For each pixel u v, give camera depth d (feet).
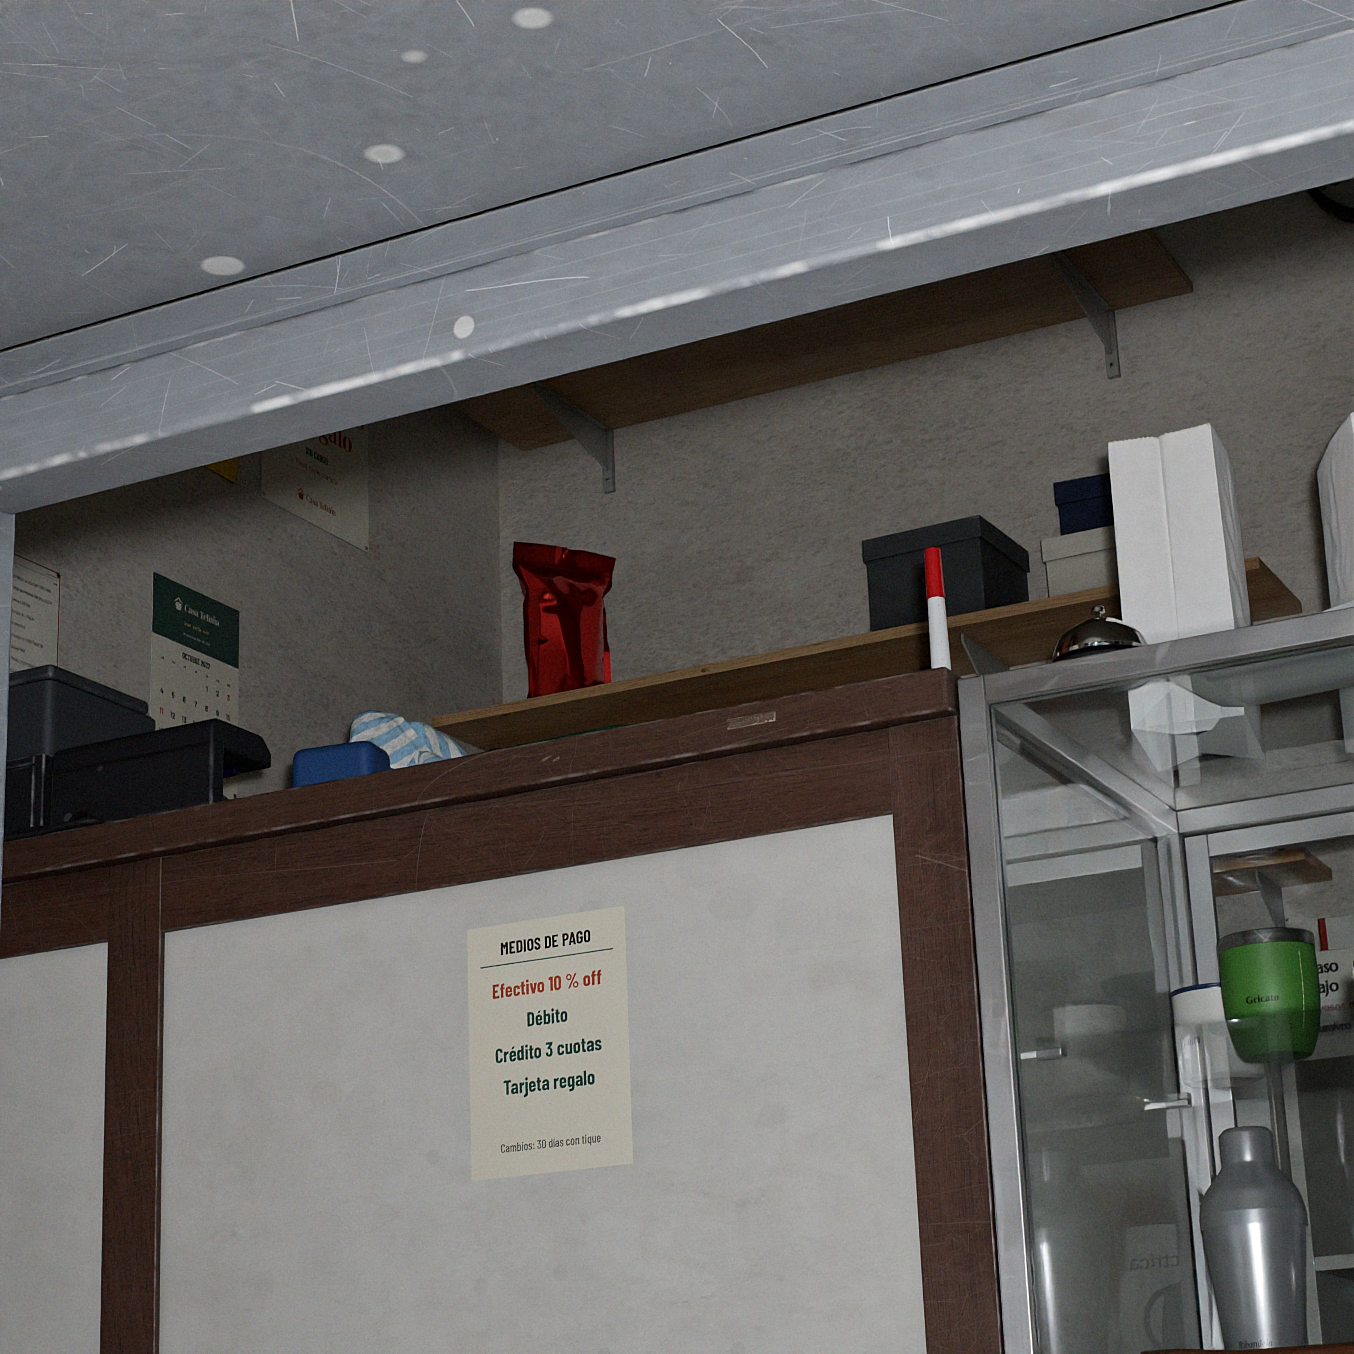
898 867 6.970
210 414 2.815
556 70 2.438
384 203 2.665
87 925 8.135
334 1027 7.666
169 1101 7.862
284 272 2.901
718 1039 7.108
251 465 13.810
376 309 2.749
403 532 15.049
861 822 7.079
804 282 2.556
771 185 2.570
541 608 15.033
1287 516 13.826
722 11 2.355
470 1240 7.292
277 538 13.909
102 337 2.999
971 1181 6.665
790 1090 6.977
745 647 15.082
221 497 13.521
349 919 7.736
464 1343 7.221
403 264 2.829
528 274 2.672
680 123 2.539
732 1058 7.075
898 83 2.484
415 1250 7.362
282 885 7.843
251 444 2.872
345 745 8.055
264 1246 7.587
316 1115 7.618
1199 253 14.427
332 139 2.540
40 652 12.022
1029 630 13.743
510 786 7.510
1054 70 2.531
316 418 2.814
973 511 14.651
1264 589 13.282
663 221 2.614
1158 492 7.829
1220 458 7.874
